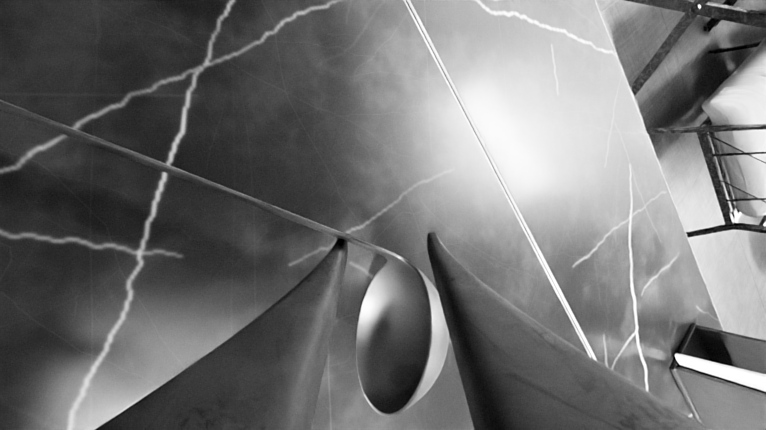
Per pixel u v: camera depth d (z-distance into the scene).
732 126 1.597
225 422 0.064
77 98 0.132
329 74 0.178
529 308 0.238
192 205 0.148
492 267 0.224
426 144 0.204
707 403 0.314
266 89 0.164
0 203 0.121
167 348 0.142
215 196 0.152
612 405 0.065
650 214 0.312
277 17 0.167
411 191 0.198
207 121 0.152
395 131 0.195
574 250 0.262
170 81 0.146
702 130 1.670
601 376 0.072
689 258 0.342
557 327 0.250
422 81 0.204
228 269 0.153
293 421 0.067
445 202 0.209
